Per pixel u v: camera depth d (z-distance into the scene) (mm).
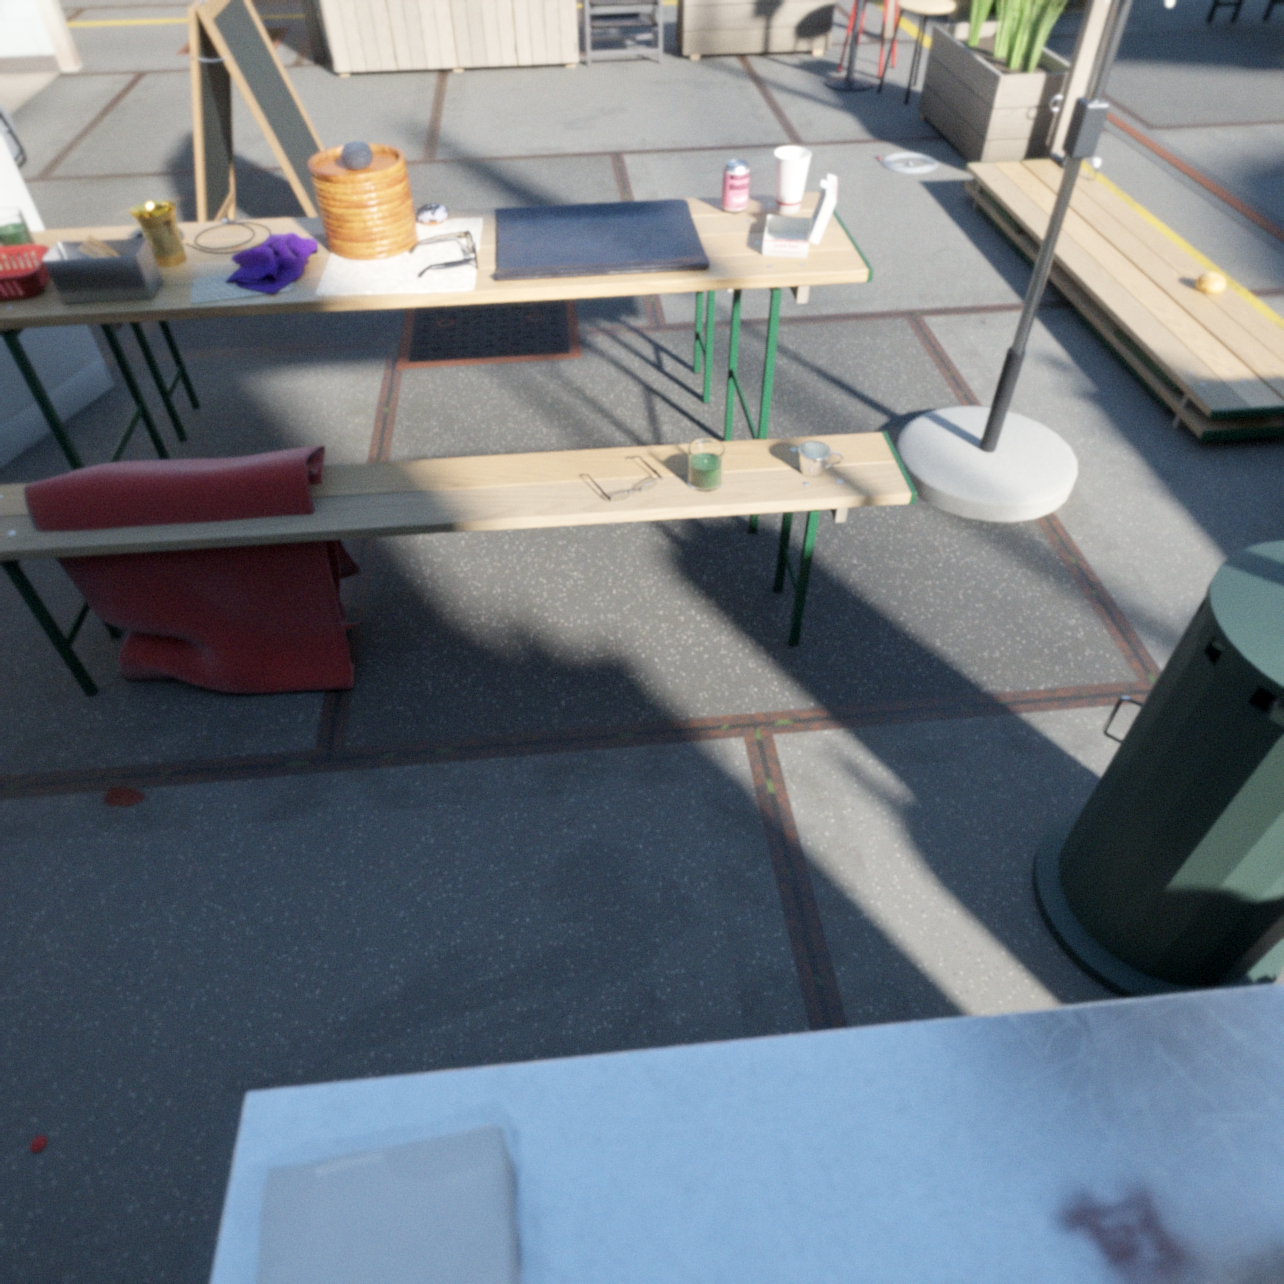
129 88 5960
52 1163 1563
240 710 2262
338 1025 1720
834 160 4887
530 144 5119
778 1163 717
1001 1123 735
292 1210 632
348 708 2262
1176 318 3290
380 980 1780
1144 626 2428
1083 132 2208
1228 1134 728
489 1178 644
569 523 2039
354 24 5869
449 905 1889
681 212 2401
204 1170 1552
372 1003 1748
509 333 3591
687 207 2414
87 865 1964
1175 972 1679
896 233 4217
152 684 2325
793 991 1755
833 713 2233
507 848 1981
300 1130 738
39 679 2342
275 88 3799
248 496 1999
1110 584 2544
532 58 6146
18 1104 1629
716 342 3524
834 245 2274
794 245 2208
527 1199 702
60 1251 1473
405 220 2227
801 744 2168
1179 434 3052
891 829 2003
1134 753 1565
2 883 1936
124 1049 1694
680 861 1954
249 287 2135
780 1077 762
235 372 3408
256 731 2215
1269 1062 765
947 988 1756
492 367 3411
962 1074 762
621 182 4701
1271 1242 677
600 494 2074
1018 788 2074
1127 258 3655
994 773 2104
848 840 1985
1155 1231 682
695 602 2513
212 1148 1576
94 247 2067
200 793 2091
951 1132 731
